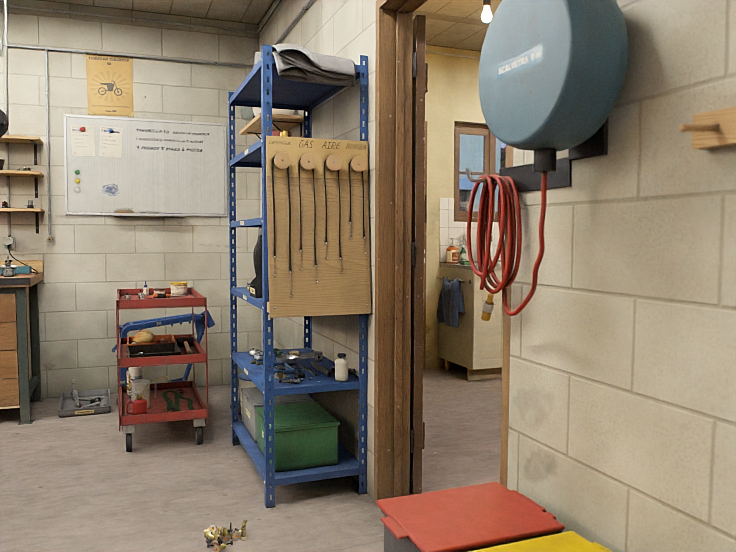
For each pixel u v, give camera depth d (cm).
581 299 145.6
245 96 325.3
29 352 420.0
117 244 448.1
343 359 274.8
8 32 415.8
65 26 427.7
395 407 267.1
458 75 535.0
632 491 131.6
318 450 276.2
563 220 151.0
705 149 112.5
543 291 158.9
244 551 226.3
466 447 340.1
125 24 441.1
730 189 108.8
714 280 112.3
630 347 131.6
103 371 449.8
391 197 262.0
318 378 280.4
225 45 466.1
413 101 268.4
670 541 122.3
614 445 136.4
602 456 139.9
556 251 153.7
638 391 129.7
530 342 164.4
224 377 480.5
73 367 442.6
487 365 494.4
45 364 436.1
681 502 119.8
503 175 173.4
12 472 299.7
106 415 397.7
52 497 271.4
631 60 129.5
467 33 492.7
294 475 267.5
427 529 136.8
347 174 264.4
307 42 353.1
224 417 395.3
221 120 468.4
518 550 127.5
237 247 478.2
